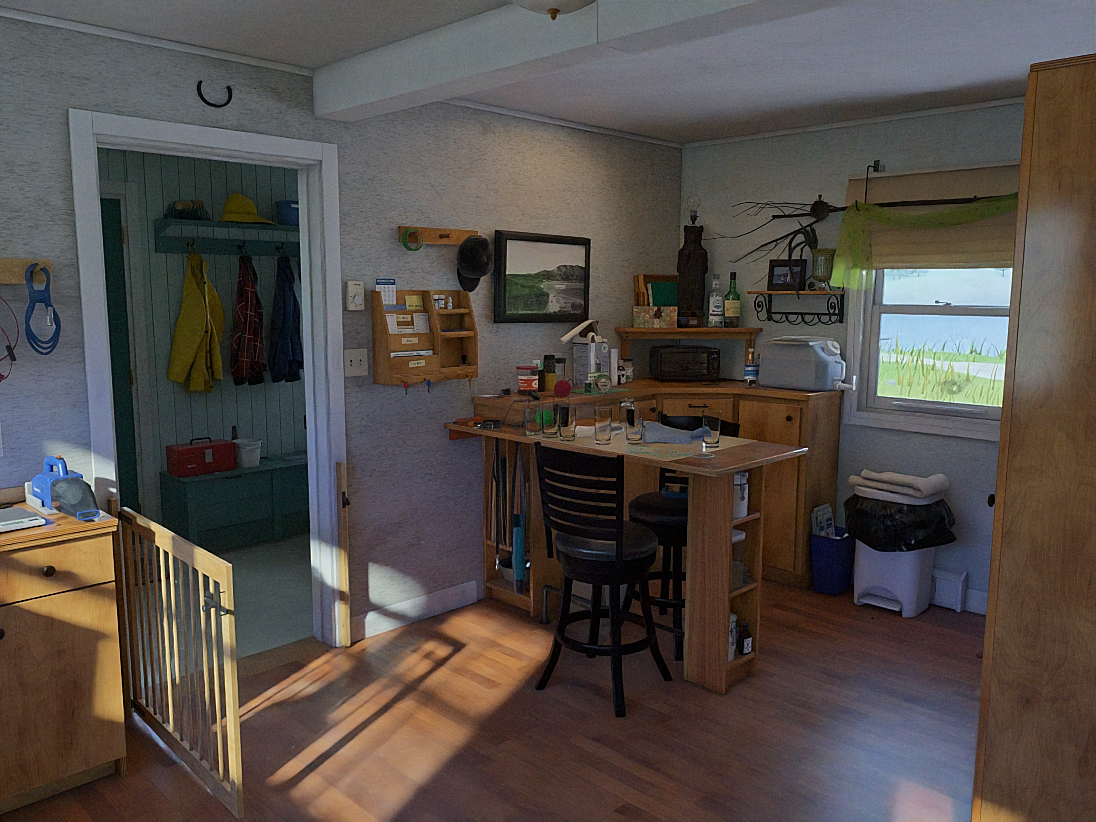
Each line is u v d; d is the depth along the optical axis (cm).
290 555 503.3
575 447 347.2
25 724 251.0
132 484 502.8
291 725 307.5
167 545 269.1
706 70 340.4
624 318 490.8
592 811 257.5
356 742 296.2
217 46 309.1
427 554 406.7
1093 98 173.4
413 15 273.3
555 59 256.1
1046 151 180.1
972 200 390.7
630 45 241.1
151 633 291.0
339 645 375.2
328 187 349.8
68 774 260.8
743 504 328.5
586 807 259.5
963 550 420.4
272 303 553.1
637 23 229.0
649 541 322.4
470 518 423.5
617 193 476.1
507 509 415.8
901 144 422.9
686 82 360.2
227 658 242.1
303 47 310.0
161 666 286.6
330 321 356.5
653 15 225.2
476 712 317.5
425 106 381.0
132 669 306.9
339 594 372.6
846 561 443.8
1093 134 174.0
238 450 522.0
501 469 418.2
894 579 411.8
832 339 455.4
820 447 445.6
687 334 486.3
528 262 427.2
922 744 296.3
